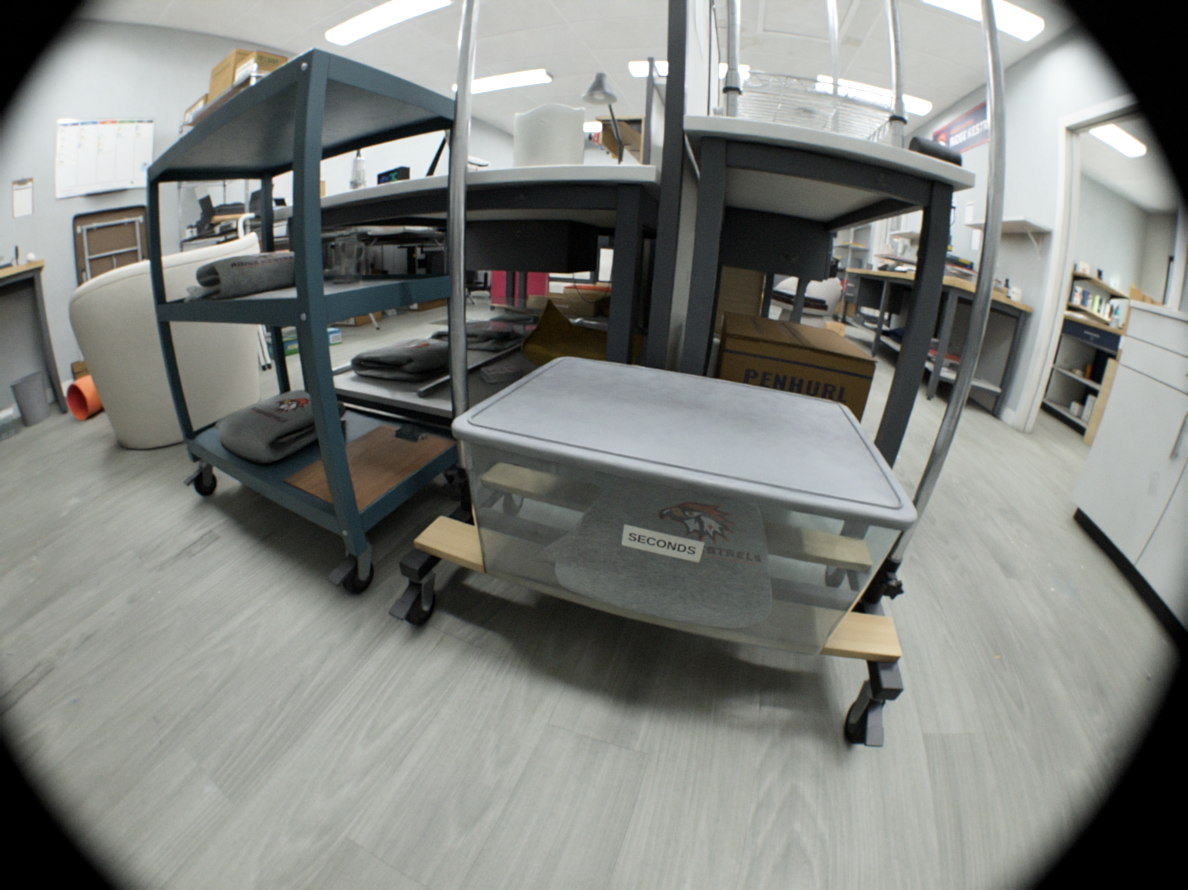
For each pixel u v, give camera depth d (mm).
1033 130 1267
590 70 3555
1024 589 653
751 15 2047
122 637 450
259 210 1997
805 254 1408
